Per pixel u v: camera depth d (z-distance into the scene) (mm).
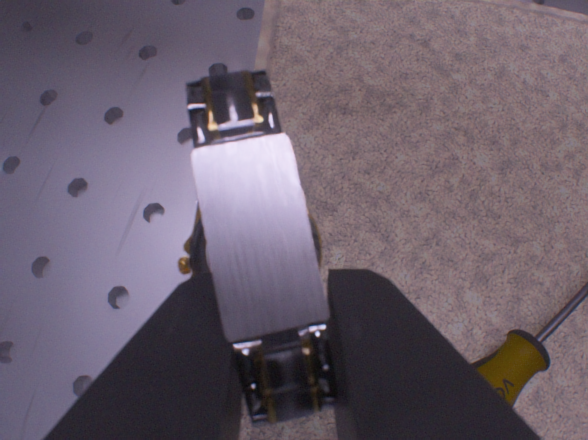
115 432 64
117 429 64
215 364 77
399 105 247
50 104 259
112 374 74
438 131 243
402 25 265
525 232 226
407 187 232
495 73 257
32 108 245
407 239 223
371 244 222
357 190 230
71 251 220
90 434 63
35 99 247
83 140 239
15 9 269
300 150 236
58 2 271
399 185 232
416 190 231
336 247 221
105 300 213
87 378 212
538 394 201
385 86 251
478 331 210
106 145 239
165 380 74
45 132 240
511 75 257
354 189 231
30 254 218
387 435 64
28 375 200
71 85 250
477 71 257
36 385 199
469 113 247
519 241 225
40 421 194
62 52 258
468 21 269
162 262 220
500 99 251
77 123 242
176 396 70
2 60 256
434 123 244
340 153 237
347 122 243
